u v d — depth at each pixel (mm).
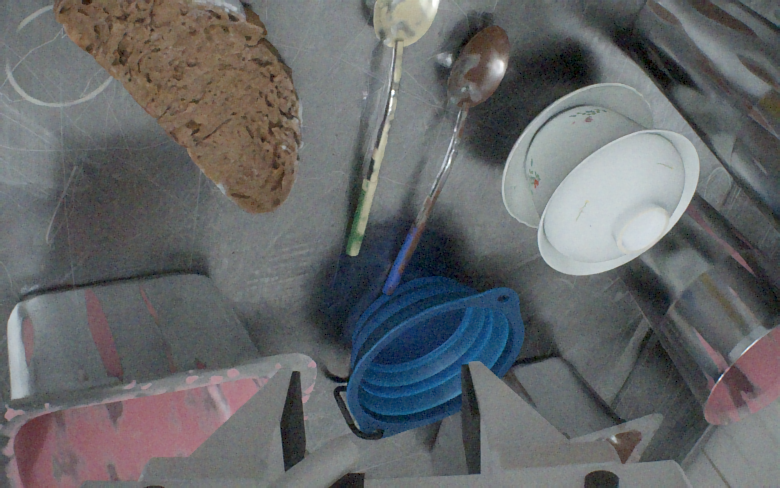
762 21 490
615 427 676
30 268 485
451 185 577
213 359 471
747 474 733
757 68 463
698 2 510
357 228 555
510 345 648
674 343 558
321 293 596
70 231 480
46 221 469
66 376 443
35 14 389
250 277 560
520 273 668
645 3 536
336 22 461
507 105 549
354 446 165
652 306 576
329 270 584
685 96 507
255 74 448
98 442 500
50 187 456
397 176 553
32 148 436
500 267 654
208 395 540
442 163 561
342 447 162
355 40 474
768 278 533
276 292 578
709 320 532
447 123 540
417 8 470
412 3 469
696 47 497
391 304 604
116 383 425
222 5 410
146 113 451
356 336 628
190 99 442
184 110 446
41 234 473
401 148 539
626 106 558
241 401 532
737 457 743
